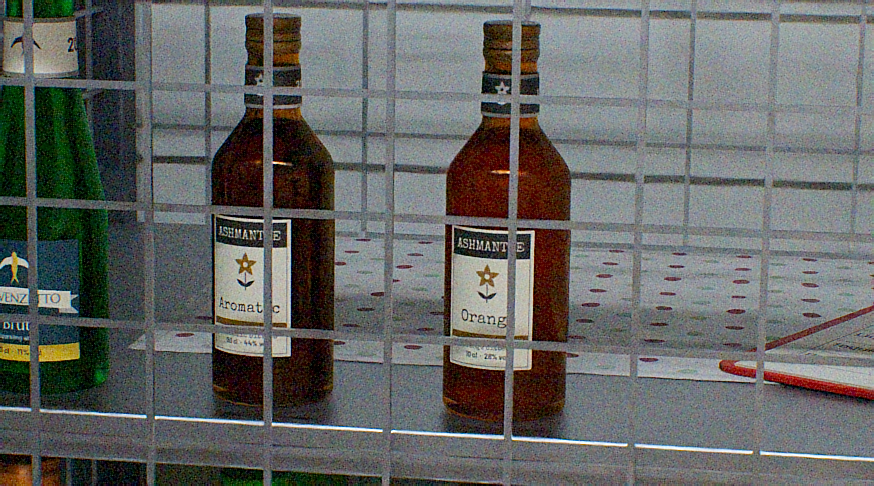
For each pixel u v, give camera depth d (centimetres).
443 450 93.8
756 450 88.8
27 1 90.3
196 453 95.6
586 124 139.5
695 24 133.6
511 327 89.5
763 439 93.3
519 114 94.1
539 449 93.1
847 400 99.8
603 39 138.4
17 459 102.3
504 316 94.2
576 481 93.1
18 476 101.8
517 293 94.0
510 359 89.8
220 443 92.8
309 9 141.1
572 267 128.1
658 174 139.4
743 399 99.7
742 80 137.5
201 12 142.2
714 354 88.7
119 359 105.2
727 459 91.9
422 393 99.9
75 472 147.5
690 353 88.8
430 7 139.8
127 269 126.0
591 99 87.6
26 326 97.8
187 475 148.2
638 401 99.1
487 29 94.0
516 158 88.2
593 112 139.3
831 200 137.9
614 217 140.3
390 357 90.6
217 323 97.4
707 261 130.4
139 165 144.8
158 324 92.3
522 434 93.5
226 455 95.4
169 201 144.9
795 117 137.4
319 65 141.6
